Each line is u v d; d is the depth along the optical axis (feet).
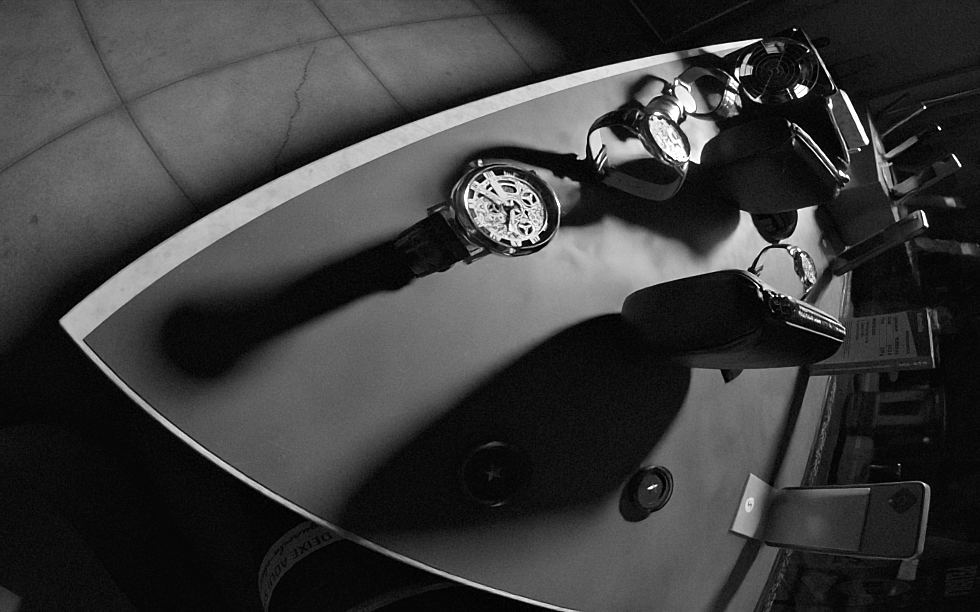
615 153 0.915
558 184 0.762
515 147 0.700
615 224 0.861
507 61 3.103
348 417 0.415
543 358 0.654
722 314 0.556
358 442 0.415
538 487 0.582
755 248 1.371
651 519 0.739
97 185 0.976
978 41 3.919
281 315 0.385
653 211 0.974
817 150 1.015
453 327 0.551
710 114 1.124
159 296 0.282
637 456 0.756
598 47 4.164
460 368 0.544
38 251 0.731
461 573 0.445
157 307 0.279
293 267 0.404
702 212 1.152
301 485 0.348
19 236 0.642
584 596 0.571
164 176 1.256
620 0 4.741
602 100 0.924
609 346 0.771
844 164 1.449
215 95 1.434
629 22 4.864
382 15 2.238
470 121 0.635
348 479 0.391
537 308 0.669
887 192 2.220
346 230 0.461
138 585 0.473
